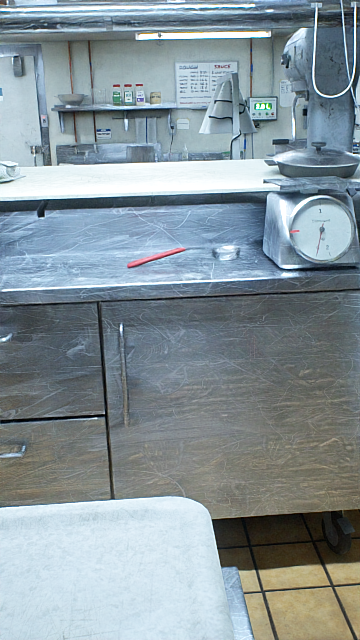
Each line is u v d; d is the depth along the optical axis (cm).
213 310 156.1
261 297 156.0
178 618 47.9
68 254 190.1
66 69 616.4
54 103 624.9
